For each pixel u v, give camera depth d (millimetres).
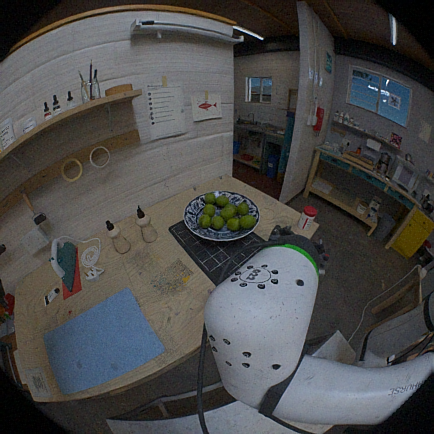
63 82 263
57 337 265
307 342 584
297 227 730
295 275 130
